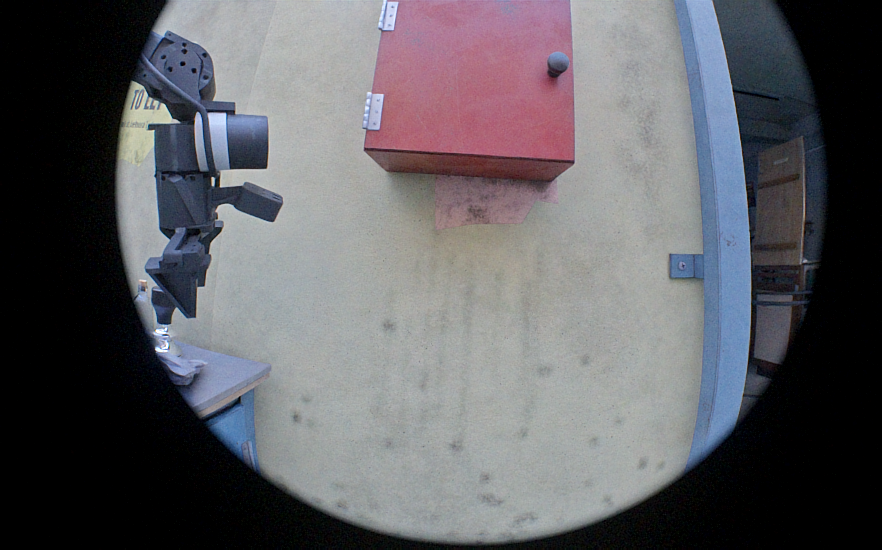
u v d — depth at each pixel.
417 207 0.506
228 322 0.464
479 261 0.491
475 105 0.411
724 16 2.210
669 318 0.477
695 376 0.458
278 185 0.509
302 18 0.572
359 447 0.433
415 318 0.473
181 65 0.272
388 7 0.437
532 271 0.489
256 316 0.468
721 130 0.474
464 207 0.506
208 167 0.284
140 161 0.512
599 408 0.450
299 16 0.573
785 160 2.136
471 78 0.418
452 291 0.482
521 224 0.503
